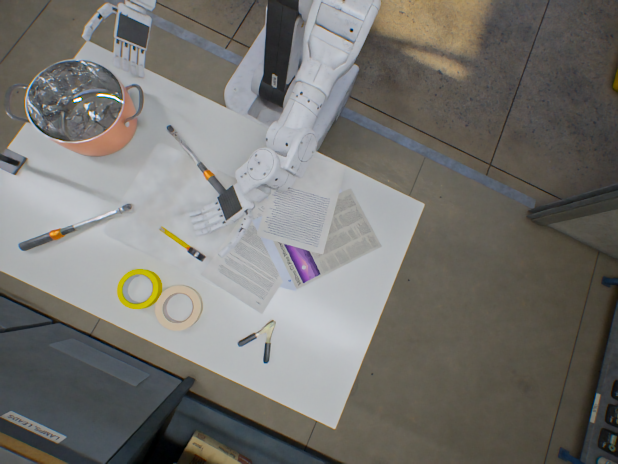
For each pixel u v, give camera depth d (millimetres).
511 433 1611
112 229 862
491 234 1798
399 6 2024
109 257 851
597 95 2054
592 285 1804
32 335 1193
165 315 817
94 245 853
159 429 1408
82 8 1798
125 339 1511
